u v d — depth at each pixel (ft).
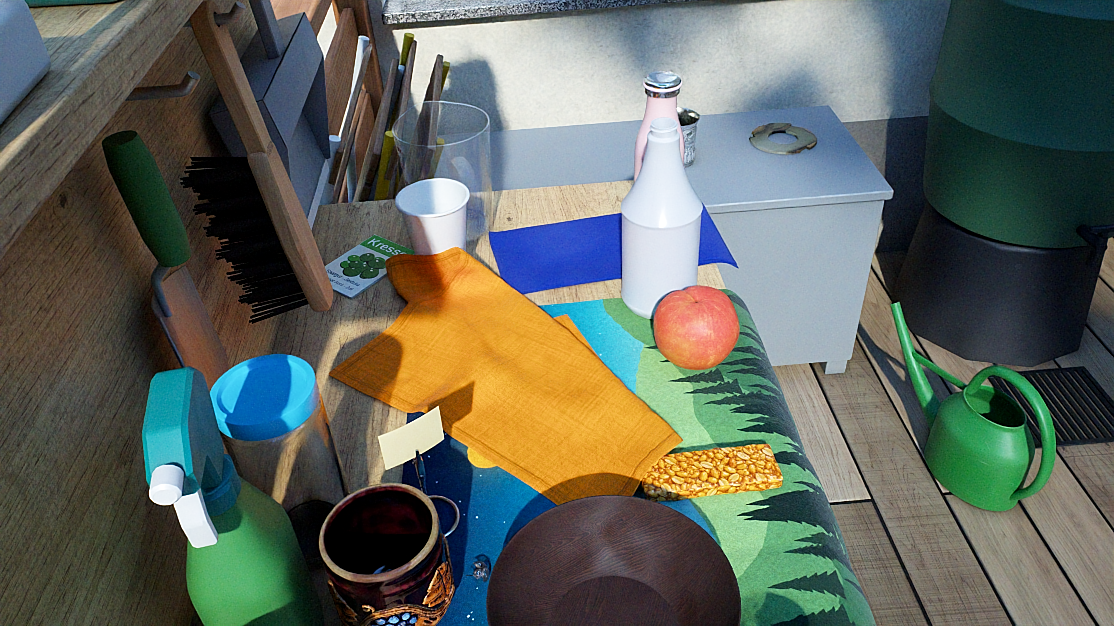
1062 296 6.546
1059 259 6.336
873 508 5.849
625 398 2.661
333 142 3.807
